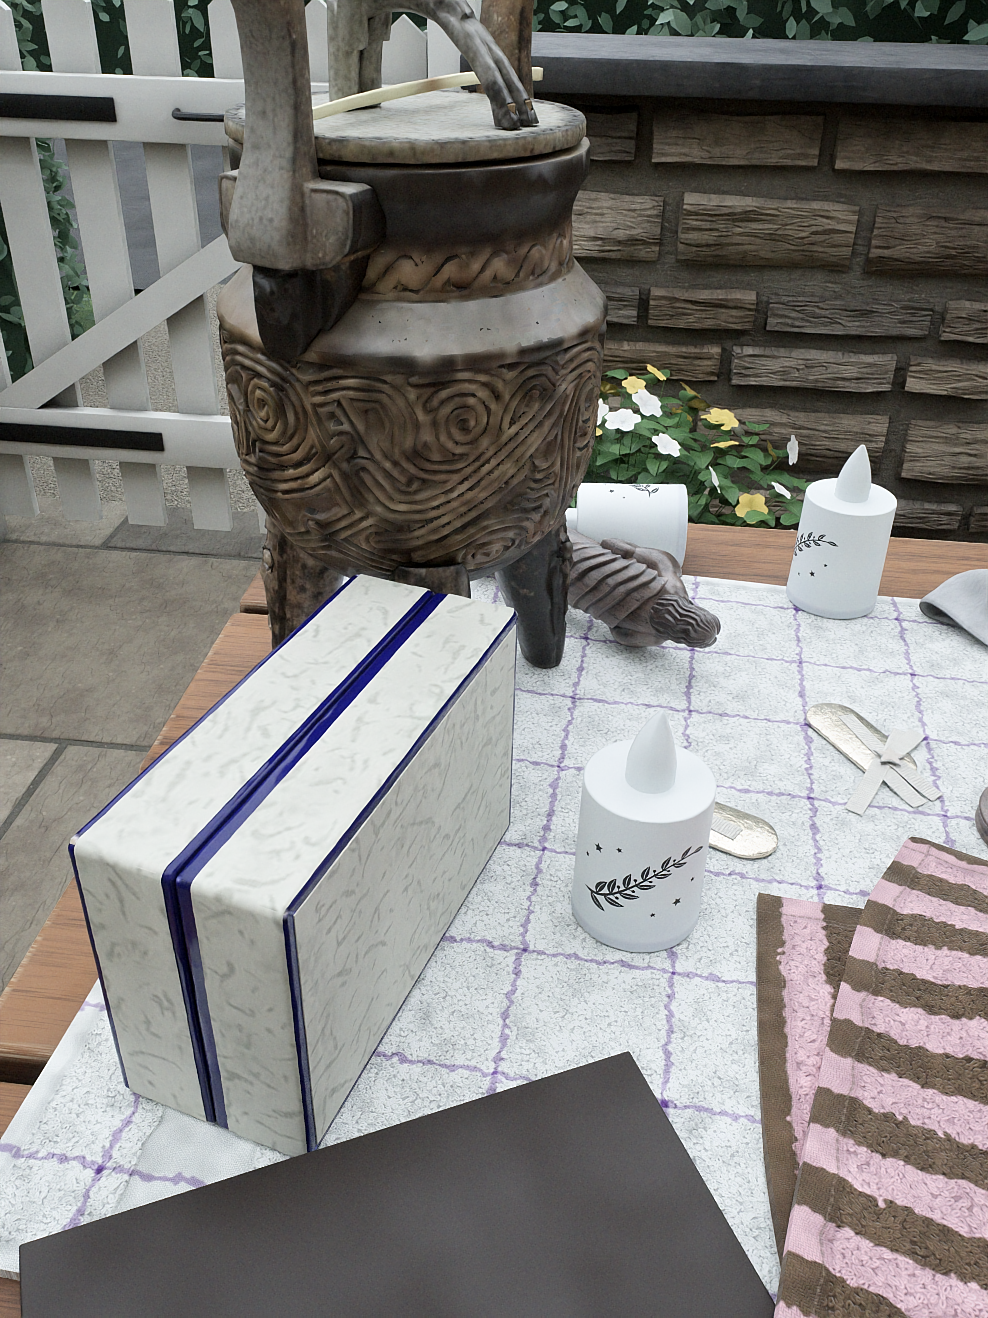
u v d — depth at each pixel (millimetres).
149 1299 283
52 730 1729
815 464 1778
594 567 554
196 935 289
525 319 380
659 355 1707
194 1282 286
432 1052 359
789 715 515
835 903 417
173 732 503
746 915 411
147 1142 331
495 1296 285
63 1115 338
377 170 346
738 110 1534
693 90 1482
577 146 389
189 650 1924
